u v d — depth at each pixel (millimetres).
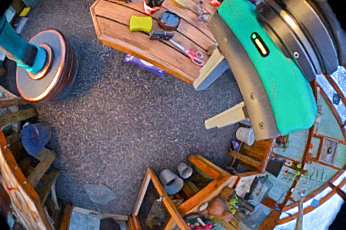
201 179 1833
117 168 1238
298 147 1141
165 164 1491
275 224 628
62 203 922
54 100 728
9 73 403
